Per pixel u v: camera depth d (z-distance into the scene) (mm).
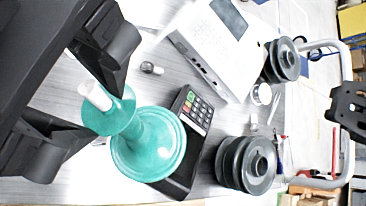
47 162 86
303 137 2366
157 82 403
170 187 321
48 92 296
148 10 403
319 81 2789
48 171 87
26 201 264
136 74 380
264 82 589
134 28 101
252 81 487
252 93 557
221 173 463
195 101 399
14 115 67
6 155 70
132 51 106
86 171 318
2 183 250
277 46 514
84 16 77
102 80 146
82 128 148
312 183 600
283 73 519
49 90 297
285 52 537
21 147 75
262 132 578
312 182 601
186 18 396
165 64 416
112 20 91
